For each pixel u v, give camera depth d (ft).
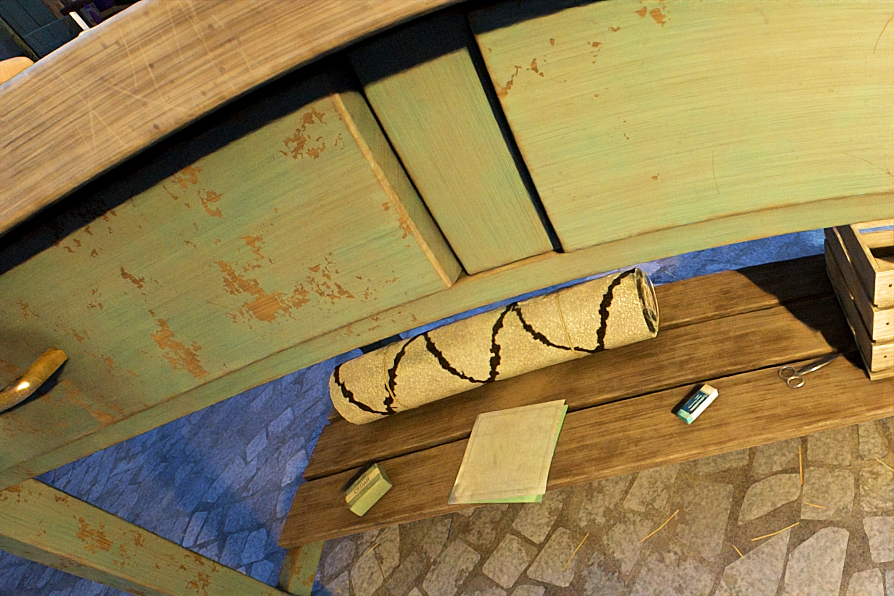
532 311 2.157
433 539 2.501
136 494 2.565
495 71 0.460
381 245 0.570
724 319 2.644
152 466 2.788
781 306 2.700
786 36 0.543
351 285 0.594
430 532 2.530
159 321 0.454
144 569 0.954
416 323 0.737
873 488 2.741
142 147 0.237
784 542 2.546
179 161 0.332
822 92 0.621
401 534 2.517
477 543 2.502
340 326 0.638
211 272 0.455
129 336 0.439
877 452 2.884
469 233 0.652
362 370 1.971
